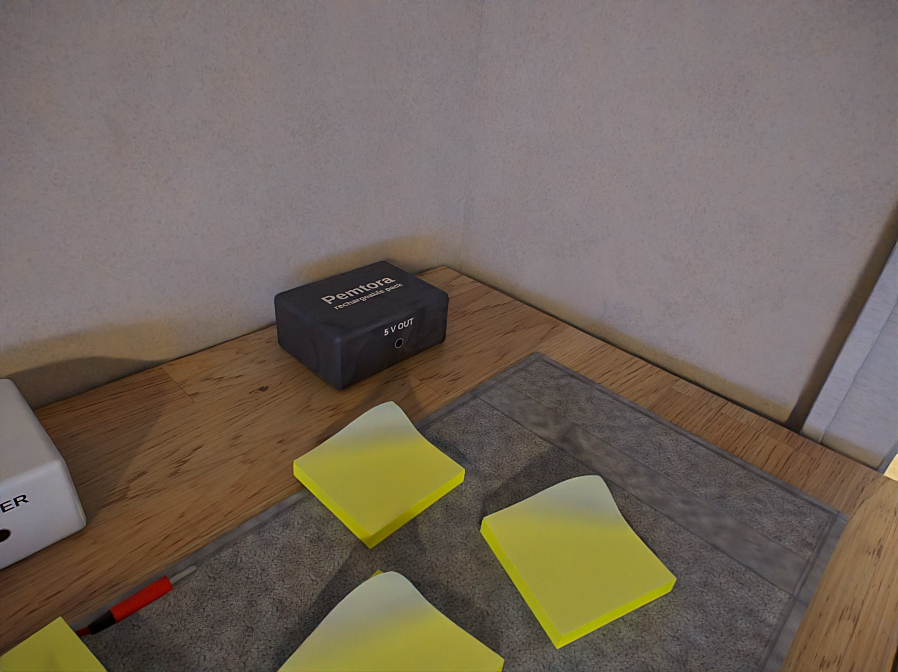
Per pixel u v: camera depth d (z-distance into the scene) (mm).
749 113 431
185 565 300
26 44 327
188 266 450
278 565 304
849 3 372
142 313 439
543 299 629
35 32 328
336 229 542
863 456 445
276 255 505
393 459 364
